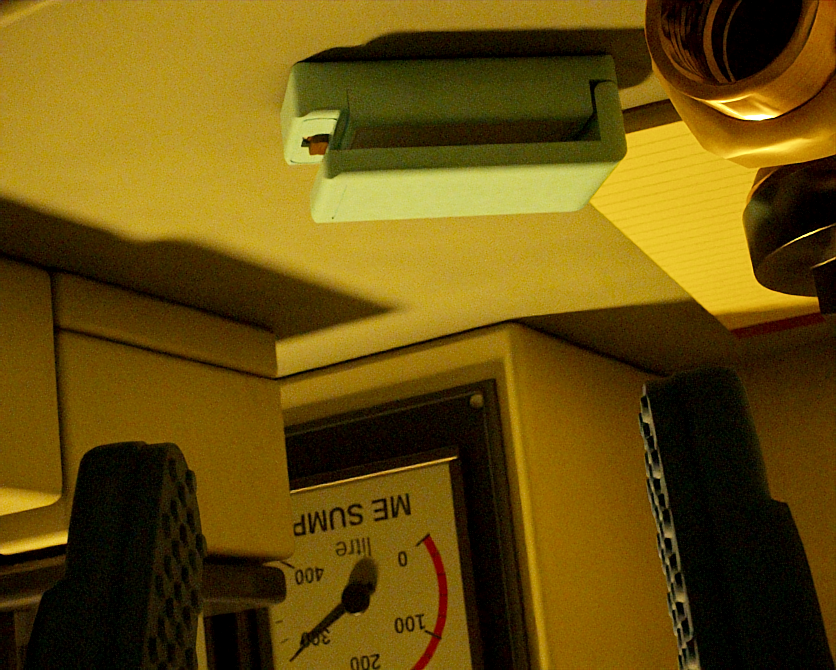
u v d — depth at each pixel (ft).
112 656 0.516
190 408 2.043
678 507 0.529
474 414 2.331
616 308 2.356
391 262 2.018
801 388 2.779
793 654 0.475
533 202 1.505
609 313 2.379
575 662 2.266
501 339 2.339
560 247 2.034
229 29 1.334
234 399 2.129
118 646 0.518
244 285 2.043
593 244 2.037
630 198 1.794
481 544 2.293
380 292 2.141
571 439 2.416
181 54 1.370
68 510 1.815
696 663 0.490
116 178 1.634
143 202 1.711
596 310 2.354
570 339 2.507
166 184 1.667
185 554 0.593
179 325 2.060
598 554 2.412
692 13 1.123
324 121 1.413
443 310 2.263
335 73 1.409
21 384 1.784
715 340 2.623
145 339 1.996
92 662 0.511
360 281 2.083
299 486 2.432
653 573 2.580
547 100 1.438
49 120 1.471
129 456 0.583
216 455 2.068
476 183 1.437
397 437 2.390
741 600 0.492
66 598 0.535
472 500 2.311
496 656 2.254
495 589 2.271
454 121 1.423
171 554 0.572
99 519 0.561
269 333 2.235
